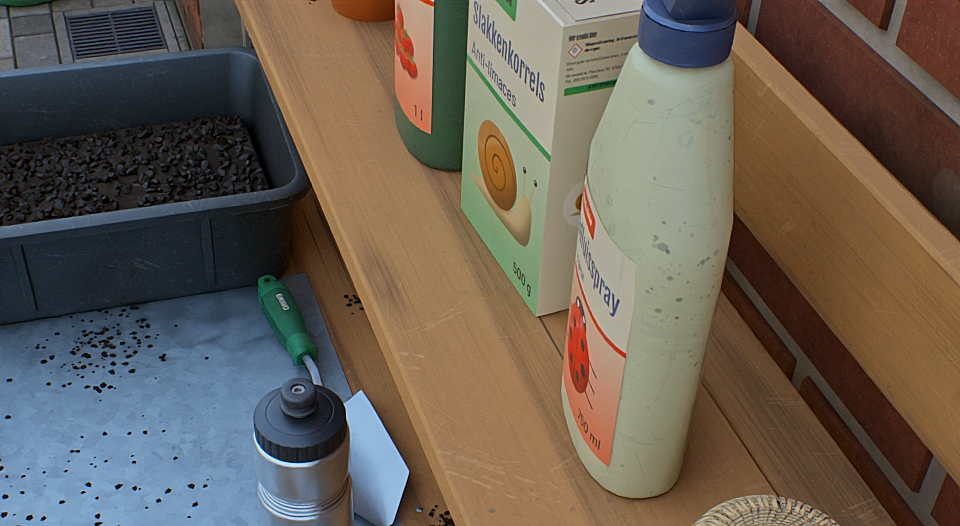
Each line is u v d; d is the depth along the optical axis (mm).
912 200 528
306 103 842
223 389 1213
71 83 1401
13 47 3399
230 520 1093
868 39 592
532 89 624
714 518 496
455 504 593
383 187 774
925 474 610
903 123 572
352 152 801
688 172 492
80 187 1331
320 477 934
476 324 683
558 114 609
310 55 890
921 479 612
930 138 556
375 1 917
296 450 913
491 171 698
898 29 569
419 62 750
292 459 919
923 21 544
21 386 1203
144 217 1201
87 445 1151
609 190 518
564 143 621
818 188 572
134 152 1387
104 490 1112
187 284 1296
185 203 1218
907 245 517
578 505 590
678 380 545
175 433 1167
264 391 1213
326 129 820
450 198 769
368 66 882
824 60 622
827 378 672
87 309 1280
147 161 1370
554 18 585
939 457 522
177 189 1337
